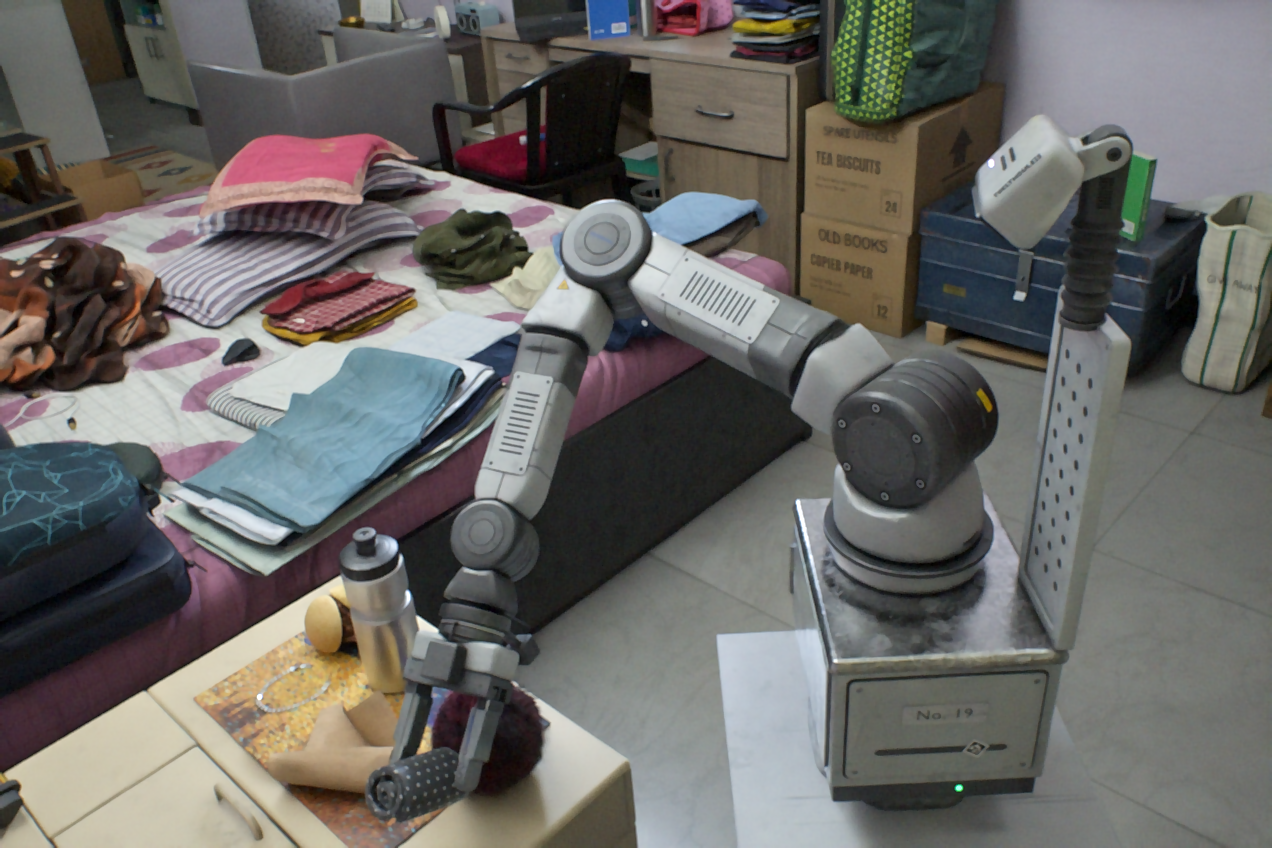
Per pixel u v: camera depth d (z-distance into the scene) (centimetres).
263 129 379.4
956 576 99.7
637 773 185.4
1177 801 172.9
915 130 289.4
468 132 443.1
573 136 333.6
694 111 336.8
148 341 235.0
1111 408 79.8
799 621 115.1
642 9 351.8
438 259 248.8
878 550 99.3
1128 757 181.1
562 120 326.2
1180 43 285.4
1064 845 103.4
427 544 186.5
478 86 448.1
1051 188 72.2
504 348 218.4
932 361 98.0
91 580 146.2
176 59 595.3
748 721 119.9
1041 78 314.5
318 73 364.5
